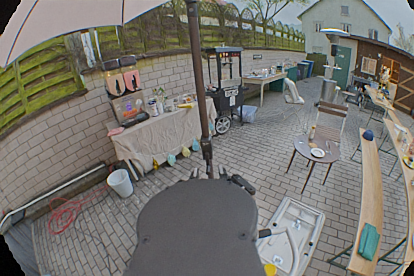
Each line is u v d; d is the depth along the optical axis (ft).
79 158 5.943
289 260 3.060
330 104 5.734
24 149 3.559
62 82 4.675
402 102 10.272
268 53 15.524
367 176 3.283
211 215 0.198
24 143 3.534
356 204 3.959
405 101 9.764
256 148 7.764
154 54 7.124
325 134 5.686
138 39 6.627
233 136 8.997
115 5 3.347
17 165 3.235
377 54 11.268
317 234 3.388
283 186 5.439
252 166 6.629
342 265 2.413
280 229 0.434
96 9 2.852
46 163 4.606
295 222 4.029
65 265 2.456
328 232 3.479
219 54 7.169
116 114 5.400
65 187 5.098
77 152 5.806
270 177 5.951
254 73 13.067
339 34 8.811
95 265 2.897
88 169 6.319
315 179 5.455
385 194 3.735
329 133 5.720
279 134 8.764
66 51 4.253
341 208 4.044
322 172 5.707
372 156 3.934
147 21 6.298
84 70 4.989
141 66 6.993
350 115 10.383
